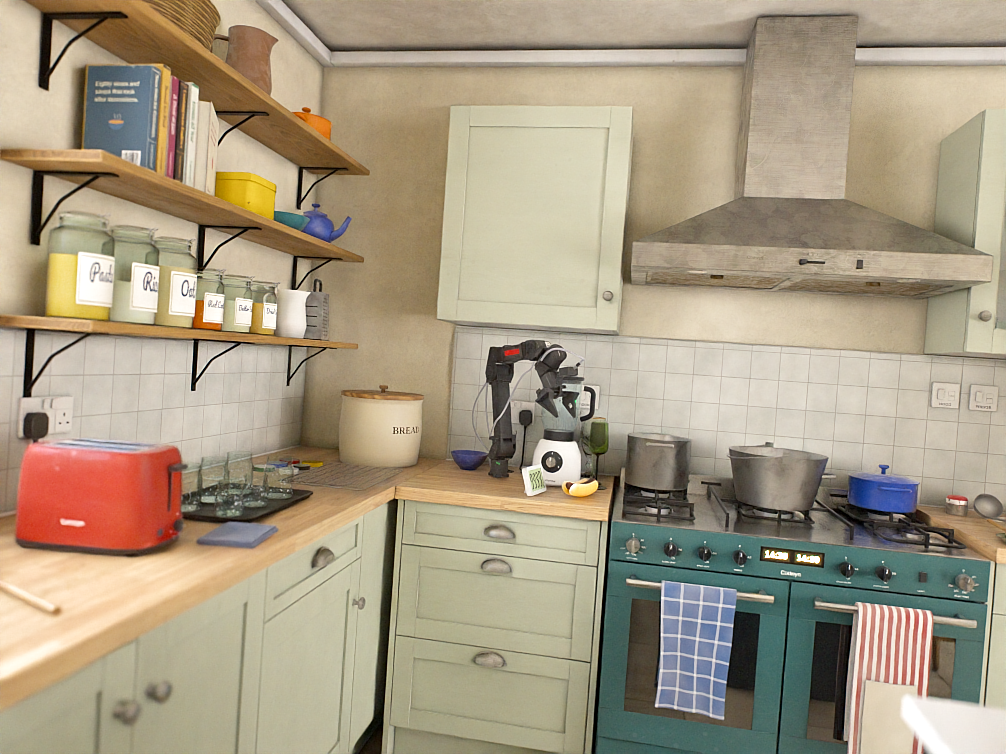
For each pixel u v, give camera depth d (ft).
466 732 7.187
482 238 8.021
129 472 4.277
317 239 7.820
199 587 3.944
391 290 9.288
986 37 7.797
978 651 6.212
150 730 3.820
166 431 6.720
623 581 6.741
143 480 4.308
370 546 6.968
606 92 8.788
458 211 8.040
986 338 7.107
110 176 5.028
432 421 9.203
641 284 8.655
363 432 8.092
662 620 6.462
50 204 5.261
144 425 6.410
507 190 7.968
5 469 5.009
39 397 5.224
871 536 6.829
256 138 7.825
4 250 4.909
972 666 6.221
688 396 8.613
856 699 6.167
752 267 6.927
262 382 8.397
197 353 7.104
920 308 8.184
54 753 3.201
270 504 5.924
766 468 7.073
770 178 7.626
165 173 5.413
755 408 8.479
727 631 6.359
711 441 8.570
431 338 9.198
